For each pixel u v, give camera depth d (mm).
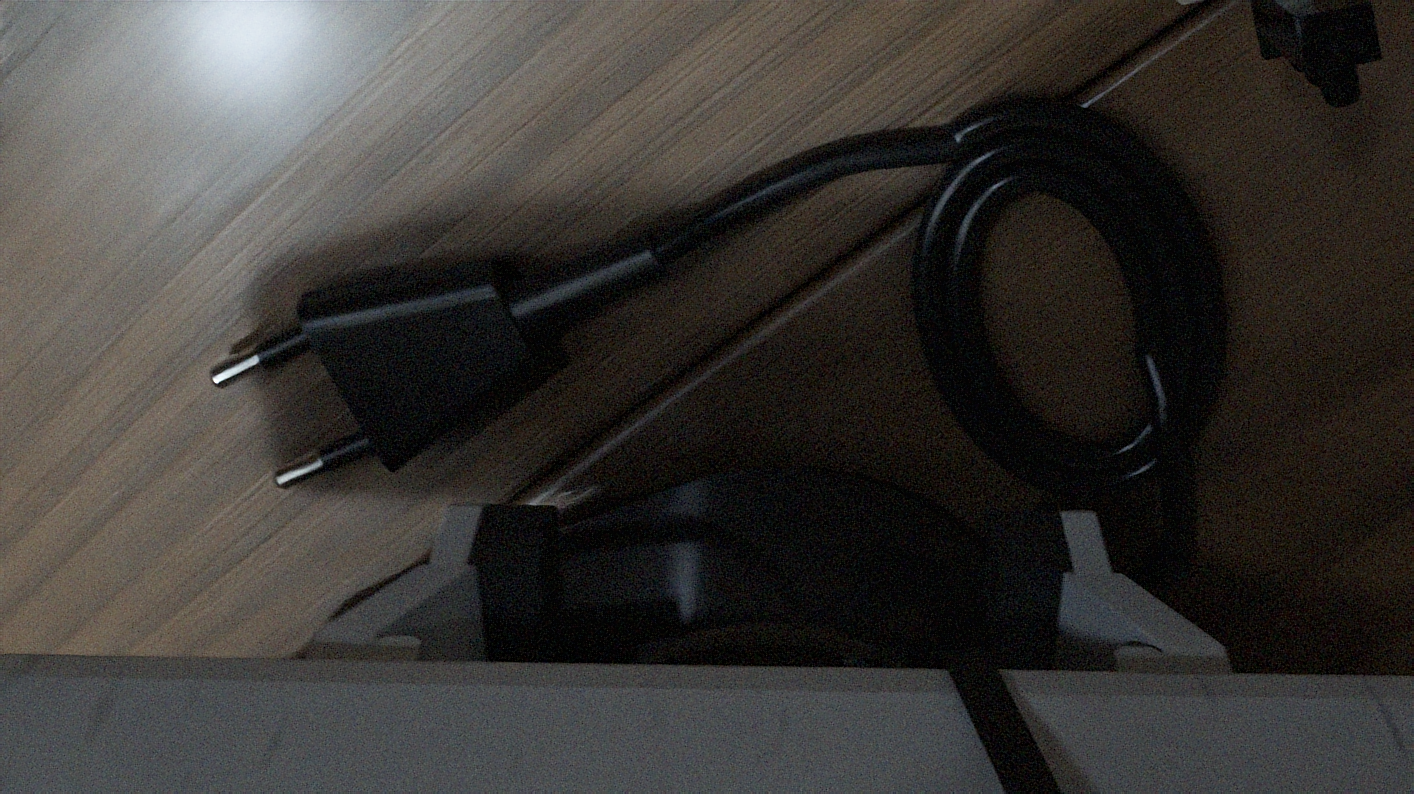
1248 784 159
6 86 227
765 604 218
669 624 221
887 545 234
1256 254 227
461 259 239
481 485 260
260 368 243
